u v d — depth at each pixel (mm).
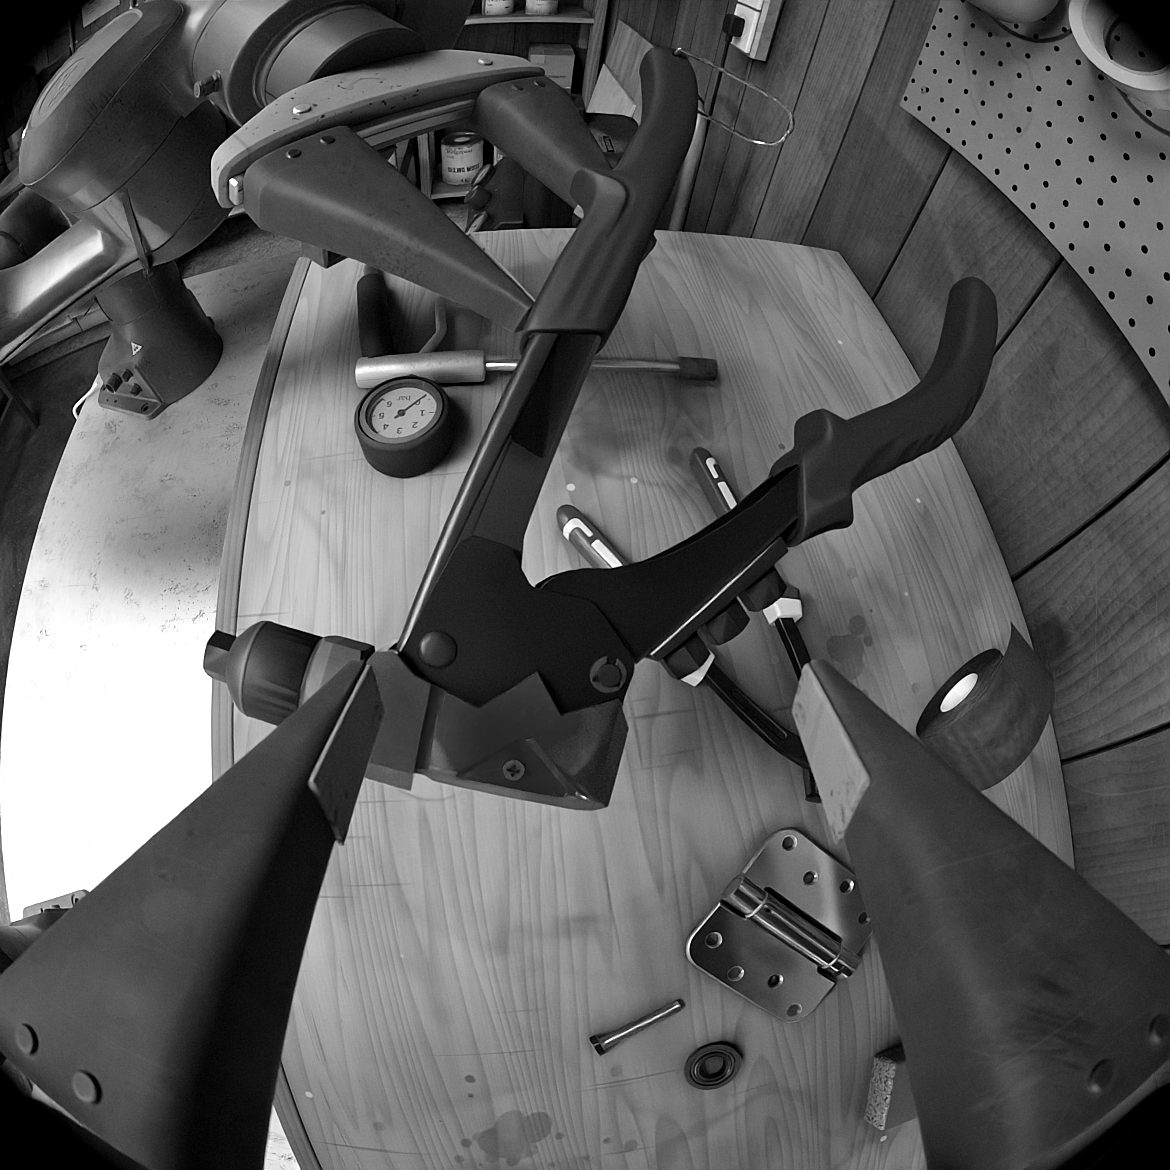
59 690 420
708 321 491
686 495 407
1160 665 253
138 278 424
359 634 341
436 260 140
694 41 783
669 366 436
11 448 1325
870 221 514
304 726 82
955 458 463
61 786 380
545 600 144
